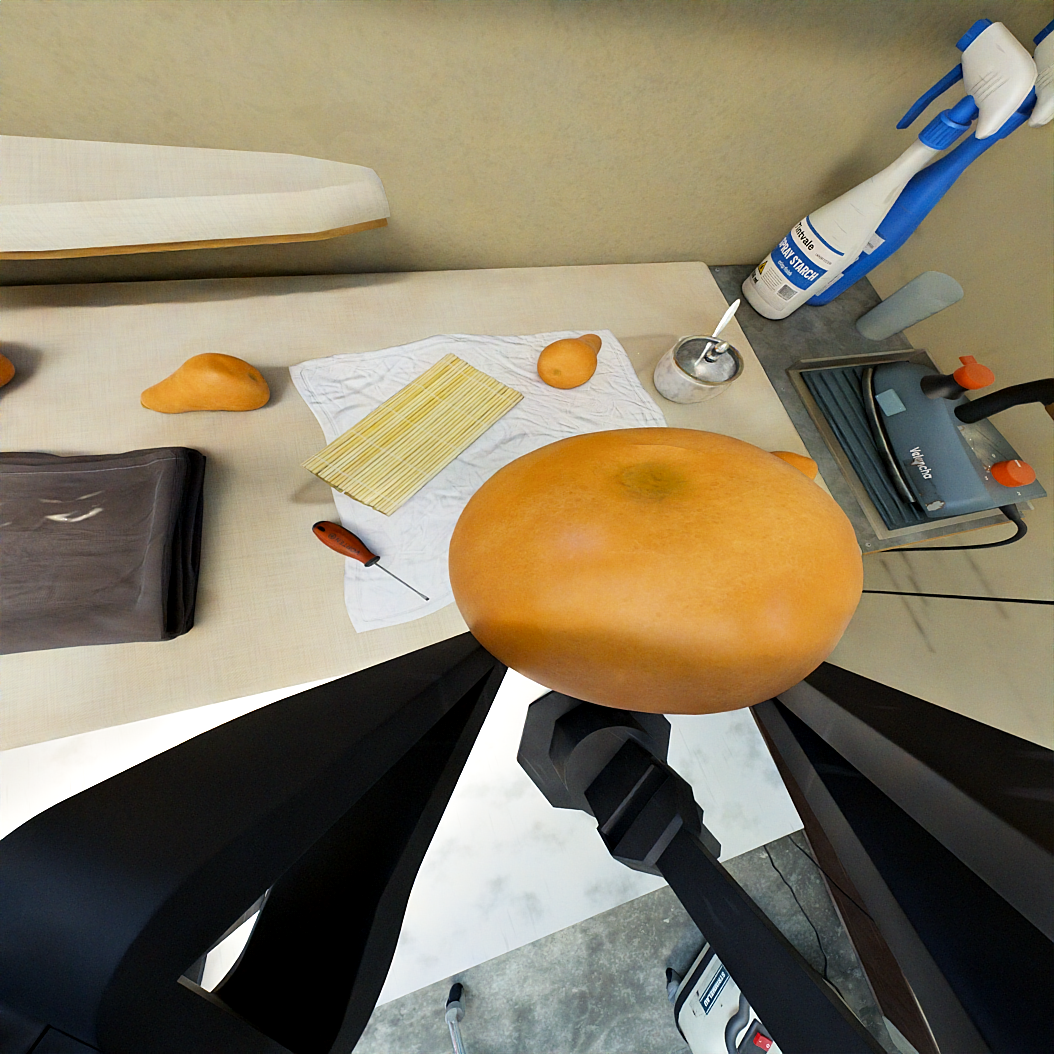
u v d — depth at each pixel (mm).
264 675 315
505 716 471
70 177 258
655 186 420
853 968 1055
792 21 301
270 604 331
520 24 274
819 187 462
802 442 465
